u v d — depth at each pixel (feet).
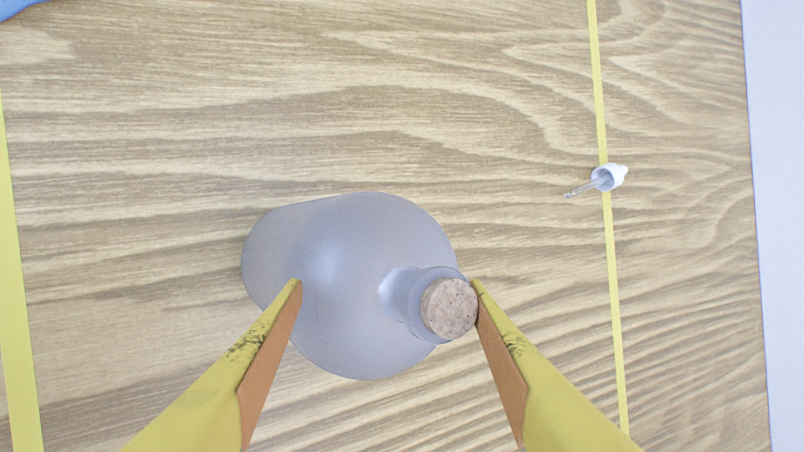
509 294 1.309
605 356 1.498
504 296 1.300
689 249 1.731
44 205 0.807
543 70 1.386
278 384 0.995
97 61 0.848
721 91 1.854
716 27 1.844
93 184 0.842
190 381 0.913
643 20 1.621
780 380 1.941
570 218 1.431
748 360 1.920
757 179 1.943
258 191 0.982
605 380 1.496
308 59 1.039
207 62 0.938
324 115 1.055
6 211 0.782
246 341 0.367
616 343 1.524
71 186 0.826
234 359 0.339
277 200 1.001
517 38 1.339
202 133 0.931
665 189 1.666
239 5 0.969
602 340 1.492
